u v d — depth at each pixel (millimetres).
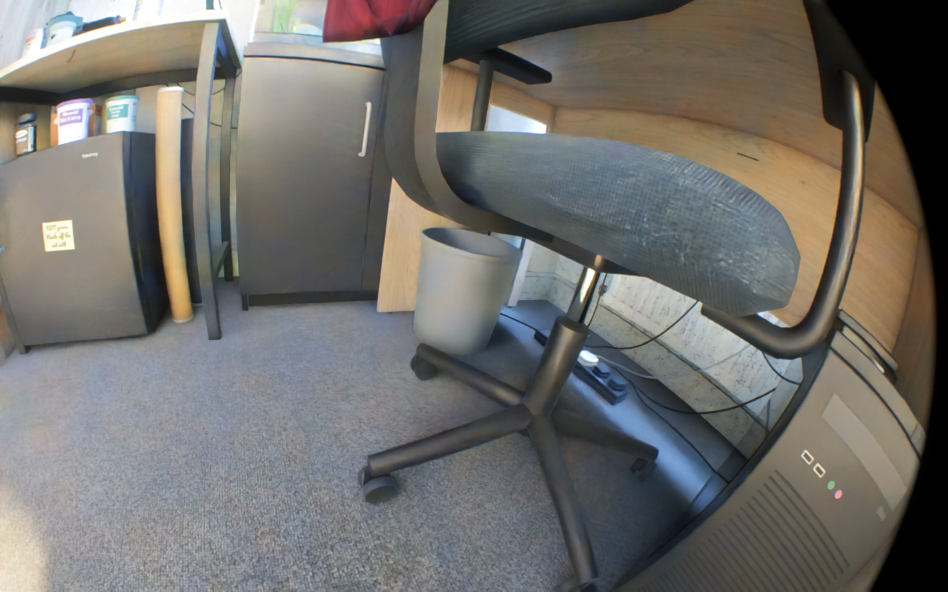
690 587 175
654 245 113
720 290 101
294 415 556
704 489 361
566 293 1166
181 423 484
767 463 137
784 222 75
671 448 551
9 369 435
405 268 900
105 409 457
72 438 376
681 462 510
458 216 230
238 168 658
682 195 94
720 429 592
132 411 475
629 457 531
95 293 536
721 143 371
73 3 297
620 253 141
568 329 384
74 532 248
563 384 422
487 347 860
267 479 430
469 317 745
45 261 442
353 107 676
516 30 143
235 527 351
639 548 350
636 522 395
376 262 917
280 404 574
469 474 489
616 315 959
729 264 87
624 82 423
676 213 99
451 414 613
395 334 859
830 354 87
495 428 436
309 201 764
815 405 99
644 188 109
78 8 325
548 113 787
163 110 498
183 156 645
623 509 422
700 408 663
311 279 873
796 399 129
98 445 388
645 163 109
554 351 407
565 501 340
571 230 168
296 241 804
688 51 209
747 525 139
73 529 251
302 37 546
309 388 626
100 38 276
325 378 661
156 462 402
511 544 378
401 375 705
